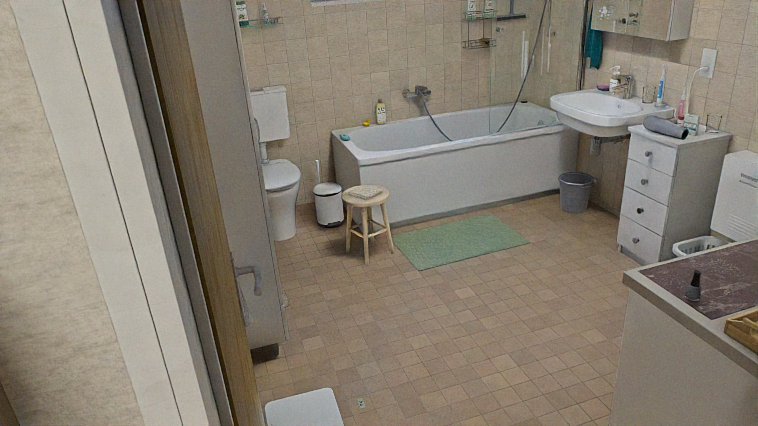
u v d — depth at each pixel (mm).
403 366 2650
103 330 377
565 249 3553
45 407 384
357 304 3138
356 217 4020
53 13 294
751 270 1579
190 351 399
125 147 331
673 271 1599
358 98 4257
